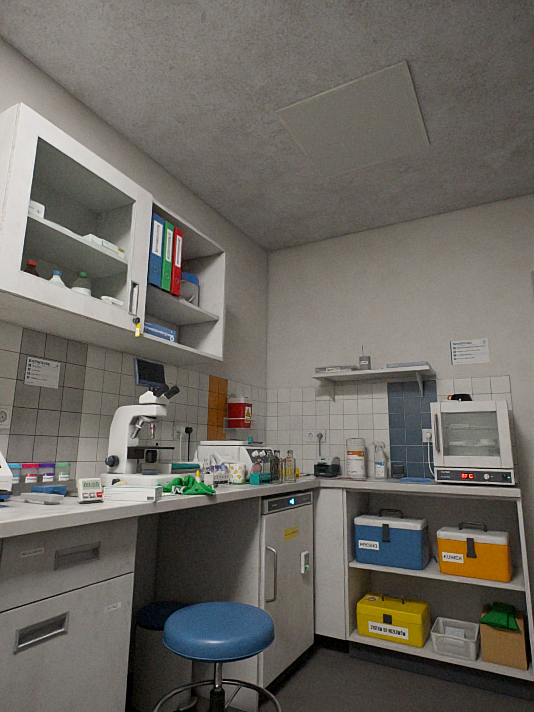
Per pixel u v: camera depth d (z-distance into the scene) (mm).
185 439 2478
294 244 3431
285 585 2113
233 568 2000
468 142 2276
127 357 2151
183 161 2460
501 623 2059
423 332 2873
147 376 1849
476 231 2829
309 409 3147
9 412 1611
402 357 2908
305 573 2313
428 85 1926
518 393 2553
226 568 2017
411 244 3018
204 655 1296
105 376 2024
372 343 3023
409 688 2054
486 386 2632
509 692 2006
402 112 2068
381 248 3117
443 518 2605
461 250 2852
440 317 2839
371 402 2944
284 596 2095
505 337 2639
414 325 2909
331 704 1915
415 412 2799
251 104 2047
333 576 2414
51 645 1084
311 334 3257
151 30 1692
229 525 2049
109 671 1224
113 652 1241
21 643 1028
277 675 1978
